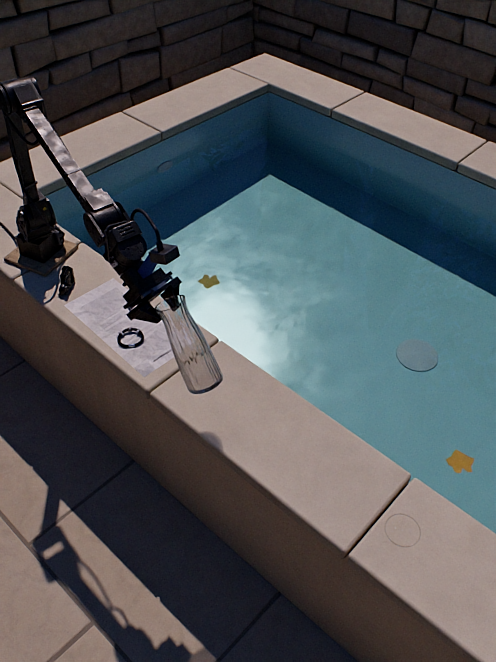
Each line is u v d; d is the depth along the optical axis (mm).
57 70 2737
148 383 1516
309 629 1614
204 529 1805
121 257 1209
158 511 1841
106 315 1677
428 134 2446
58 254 1832
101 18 2780
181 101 2583
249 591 1681
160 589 1678
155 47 3140
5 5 2415
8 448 1980
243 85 2709
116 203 1296
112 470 1936
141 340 1604
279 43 3480
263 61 2900
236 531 1661
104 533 1787
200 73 3389
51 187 2138
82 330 1635
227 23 3375
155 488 1895
